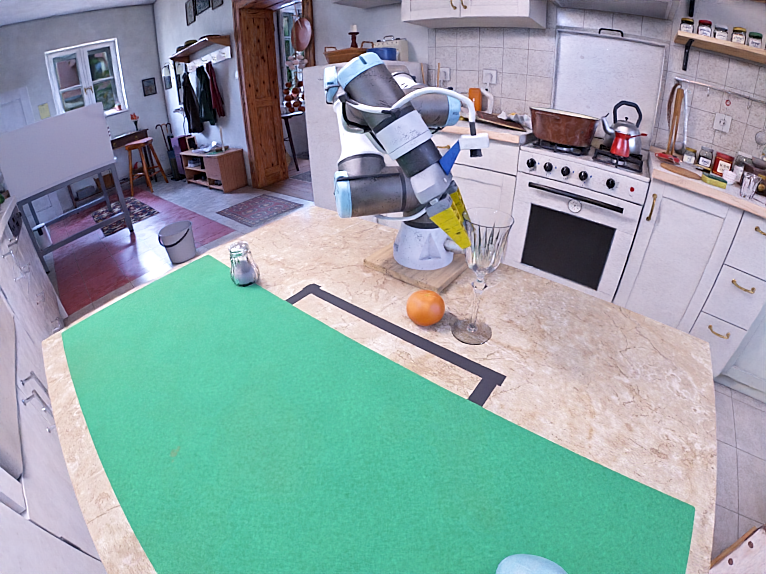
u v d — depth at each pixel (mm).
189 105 3797
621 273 1249
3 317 565
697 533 238
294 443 393
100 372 474
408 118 395
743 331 954
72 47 3042
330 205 2226
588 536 270
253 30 2860
